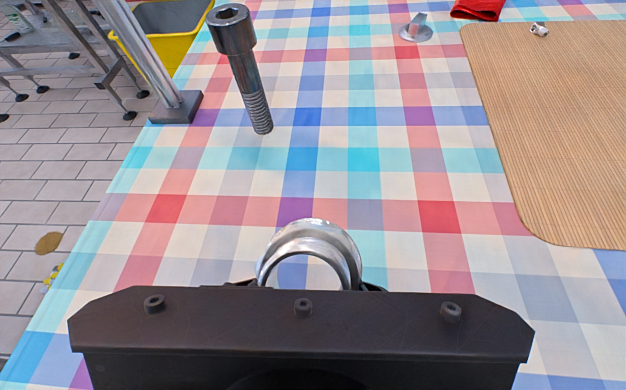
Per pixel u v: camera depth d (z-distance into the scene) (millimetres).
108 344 56
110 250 269
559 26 416
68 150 1451
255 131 340
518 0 473
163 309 66
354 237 257
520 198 263
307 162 311
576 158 283
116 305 67
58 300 246
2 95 1786
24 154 1460
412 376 70
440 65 390
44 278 1063
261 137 339
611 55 369
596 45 383
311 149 322
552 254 235
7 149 1492
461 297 74
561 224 246
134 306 67
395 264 240
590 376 188
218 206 288
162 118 357
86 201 1254
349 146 320
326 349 57
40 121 1605
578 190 263
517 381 190
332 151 317
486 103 337
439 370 69
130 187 311
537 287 221
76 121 1579
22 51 1535
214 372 70
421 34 423
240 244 262
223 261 254
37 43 1505
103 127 1532
